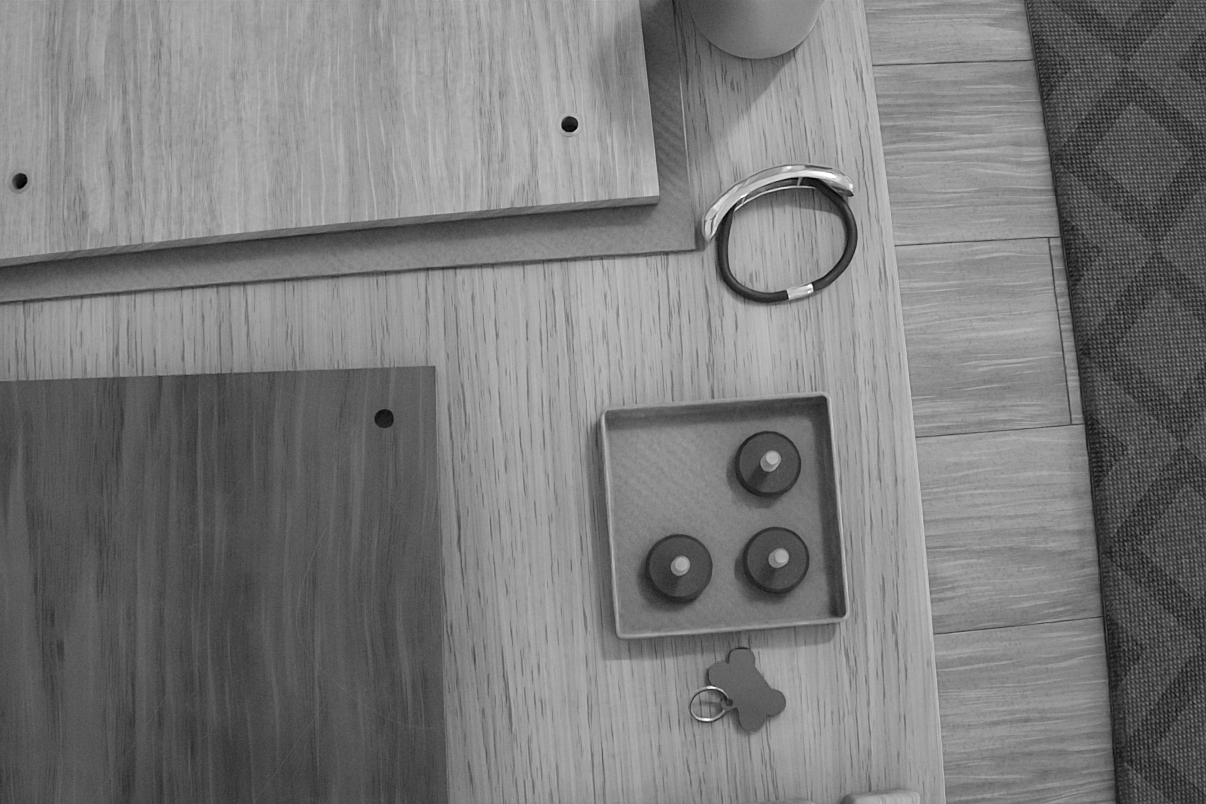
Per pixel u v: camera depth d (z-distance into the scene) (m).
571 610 0.776
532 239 0.805
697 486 0.786
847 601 0.762
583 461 0.789
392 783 0.748
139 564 0.765
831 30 0.832
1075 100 1.622
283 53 0.803
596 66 0.803
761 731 0.766
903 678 0.772
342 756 0.750
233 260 0.801
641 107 0.799
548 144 0.795
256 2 0.808
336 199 0.789
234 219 0.786
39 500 0.770
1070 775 1.505
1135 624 1.525
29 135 0.794
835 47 0.830
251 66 0.801
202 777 0.747
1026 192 1.611
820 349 0.801
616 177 0.793
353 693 0.755
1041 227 1.604
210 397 0.780
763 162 0.818
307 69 0.801
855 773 0.763
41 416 0.777
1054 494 1.555
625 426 0.790
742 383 0.797
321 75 0.801
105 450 0.775
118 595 0.762
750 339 0.801
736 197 0.795
